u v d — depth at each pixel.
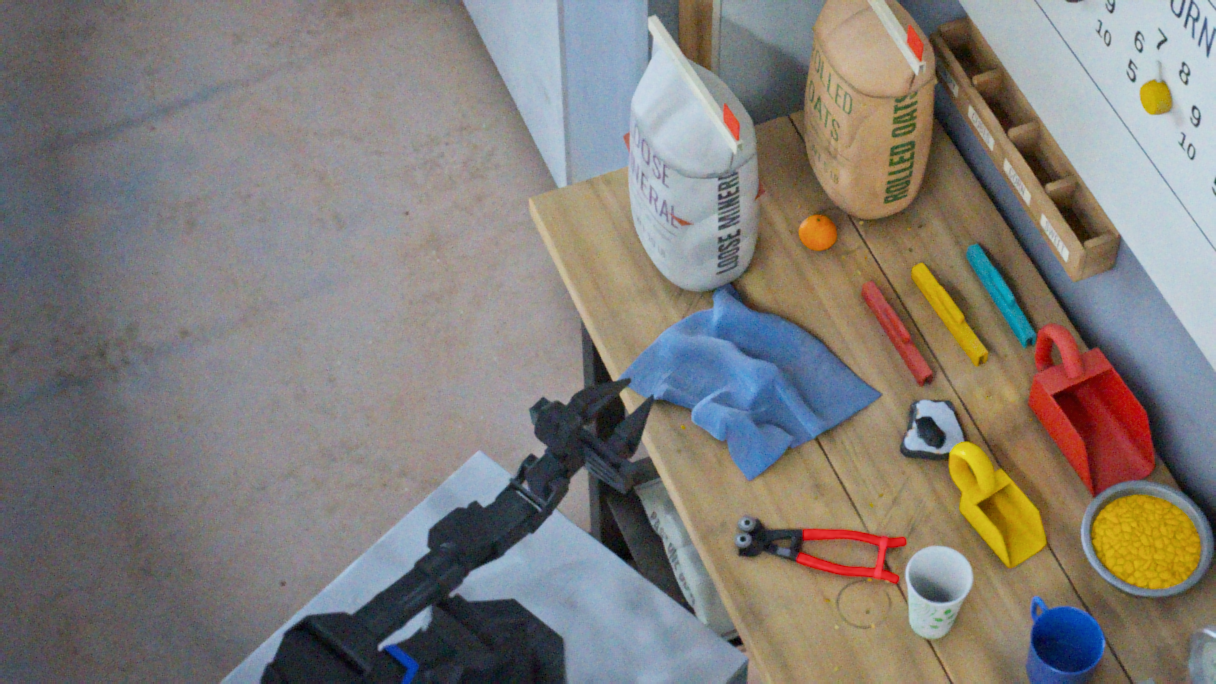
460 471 2.919
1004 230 3.117
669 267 2.950
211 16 4.456
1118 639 2.720
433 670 2.647
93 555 3.672
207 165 4.213
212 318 3.991
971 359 2.966
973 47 3.063
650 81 2.842
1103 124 2.741
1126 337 2.917
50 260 4.044
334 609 2.777
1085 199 2.882
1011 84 2.984
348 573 2.811
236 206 4.156
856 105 2.908
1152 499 2.797
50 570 3.648
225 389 3.898
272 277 4.060
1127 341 2.918
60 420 3.831
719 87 2.840
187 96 4.318
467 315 4.041
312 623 2.377
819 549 2.767
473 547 2.485
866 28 2.893
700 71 2.844
